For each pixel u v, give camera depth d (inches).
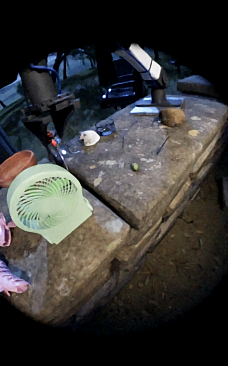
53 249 9.87
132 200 11.03
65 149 19.72
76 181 8.19
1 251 10.74
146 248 20.84
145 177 12.34
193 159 13.06
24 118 9.66
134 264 20.14
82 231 10.30
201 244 31.15
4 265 9.01
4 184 10.89
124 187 12.16
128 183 12.36
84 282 8.81
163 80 17.37
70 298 8.71
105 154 16.31
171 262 30.53
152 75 16.25
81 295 14.28
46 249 9.99
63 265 8.91
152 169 12.79
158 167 12.77
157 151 14.36
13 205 6.27
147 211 10.52
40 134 11.31
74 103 9.74
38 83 7.99
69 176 7.67
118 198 11.51
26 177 6.35
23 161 14.01
